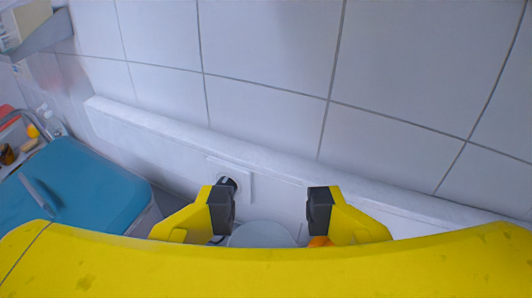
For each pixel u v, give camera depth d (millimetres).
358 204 335
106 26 382
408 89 260
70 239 56
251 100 360
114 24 371
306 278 53
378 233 77
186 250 61
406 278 50
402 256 57
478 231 62
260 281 52
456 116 251
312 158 382
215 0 284
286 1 256
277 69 314
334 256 60
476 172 277
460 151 274
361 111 303
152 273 51
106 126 505
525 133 214
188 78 382
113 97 507
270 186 385
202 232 94
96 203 288
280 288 51
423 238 64
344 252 61
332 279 53
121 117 455
